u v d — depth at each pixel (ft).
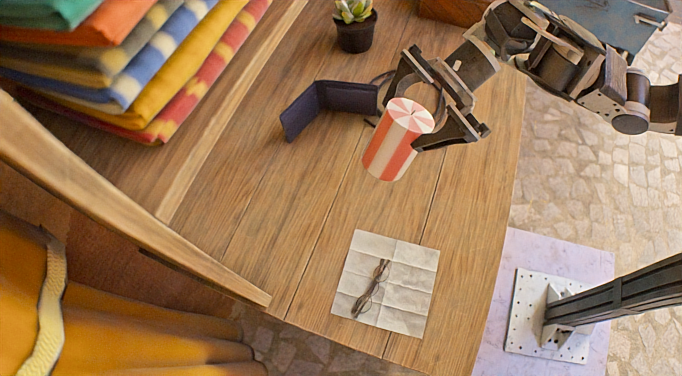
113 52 0.635
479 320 1.768
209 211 2.175
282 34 1.116
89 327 0.999
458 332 1.752
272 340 4.174
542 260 2.838
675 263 1.278
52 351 0.658
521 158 5.024
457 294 1.842
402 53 1.517
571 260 2.805
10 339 0.565
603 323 2.513
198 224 2.141
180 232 2.125
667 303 1.341
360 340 1.779
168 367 1.435
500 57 1.382
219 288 1.954
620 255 4.199
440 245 1.973
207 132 0.903
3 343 0.552
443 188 2.127
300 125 2.327
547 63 1.284
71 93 0.717
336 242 2.029
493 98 2.407
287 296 1.911
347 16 2.356
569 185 4.763
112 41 0.593
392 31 2.776
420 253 1.959
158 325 1.605
